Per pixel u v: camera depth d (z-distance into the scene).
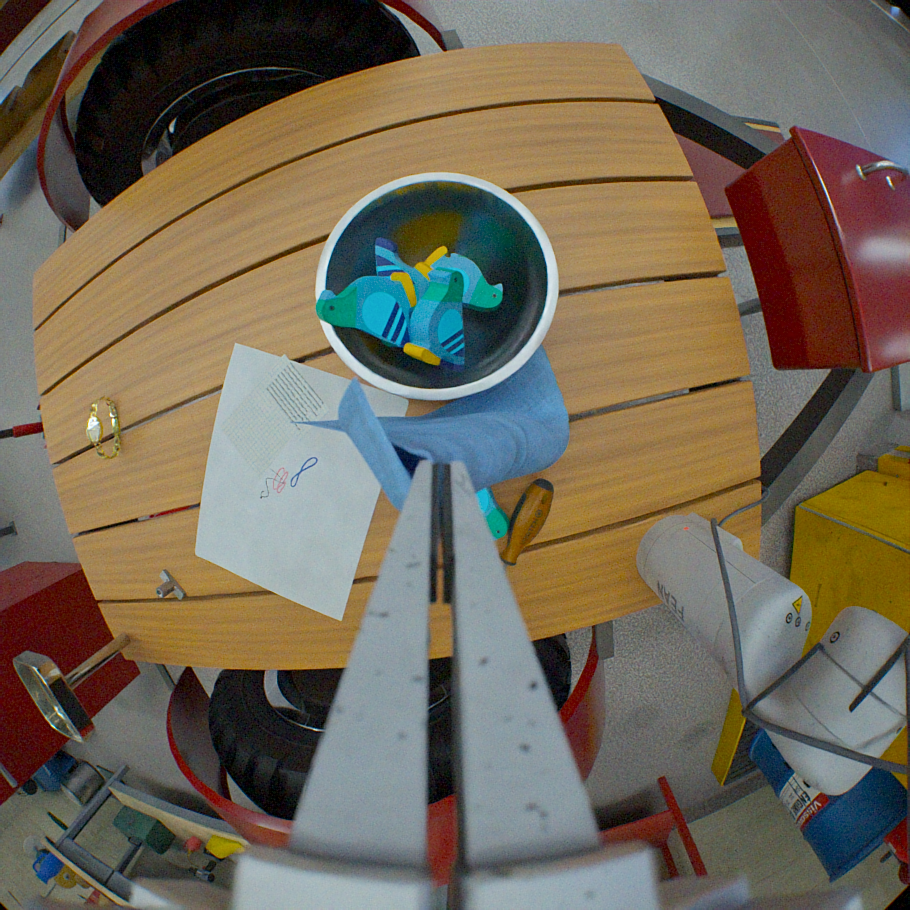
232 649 0.449
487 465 0.146
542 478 0.374
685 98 0.322
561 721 0.351
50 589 0.705
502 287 0.334
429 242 0.329
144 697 1.189
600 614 0.409
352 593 0.420
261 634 0.440
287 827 0.246
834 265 0.220
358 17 0.289
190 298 0.389
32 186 0.850
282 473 0.401
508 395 0.367
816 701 0.114
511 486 0.392
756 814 0.888
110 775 1.423
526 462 0.219
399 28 0.353
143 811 1.117
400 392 0.274
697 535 0.324
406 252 0.332
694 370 0.362
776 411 0.867
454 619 0.070
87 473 0.426
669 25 0.653
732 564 0.256
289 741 0.402
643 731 1.054
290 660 0.443
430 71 0.321
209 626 0.446
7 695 0.416
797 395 0.854
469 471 0.131
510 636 0.055
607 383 0.371
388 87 0.327
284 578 0.423
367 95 0.330
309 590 0.423
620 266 0.351
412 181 0.249
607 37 0.701
